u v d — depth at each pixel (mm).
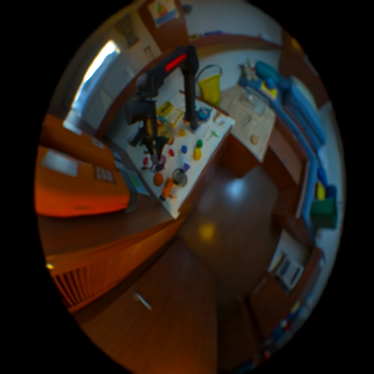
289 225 691
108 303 175
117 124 549
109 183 170
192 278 763
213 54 476
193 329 299
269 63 490
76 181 76
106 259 148
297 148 575
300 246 554
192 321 354
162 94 632
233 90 778
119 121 546
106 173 177
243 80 665
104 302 160
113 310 150
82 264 68
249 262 1019
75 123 180
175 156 624
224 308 968
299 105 299
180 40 232
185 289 594
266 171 1095
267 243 983
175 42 251
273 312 317
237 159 926
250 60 438
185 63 247
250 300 837
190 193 549
